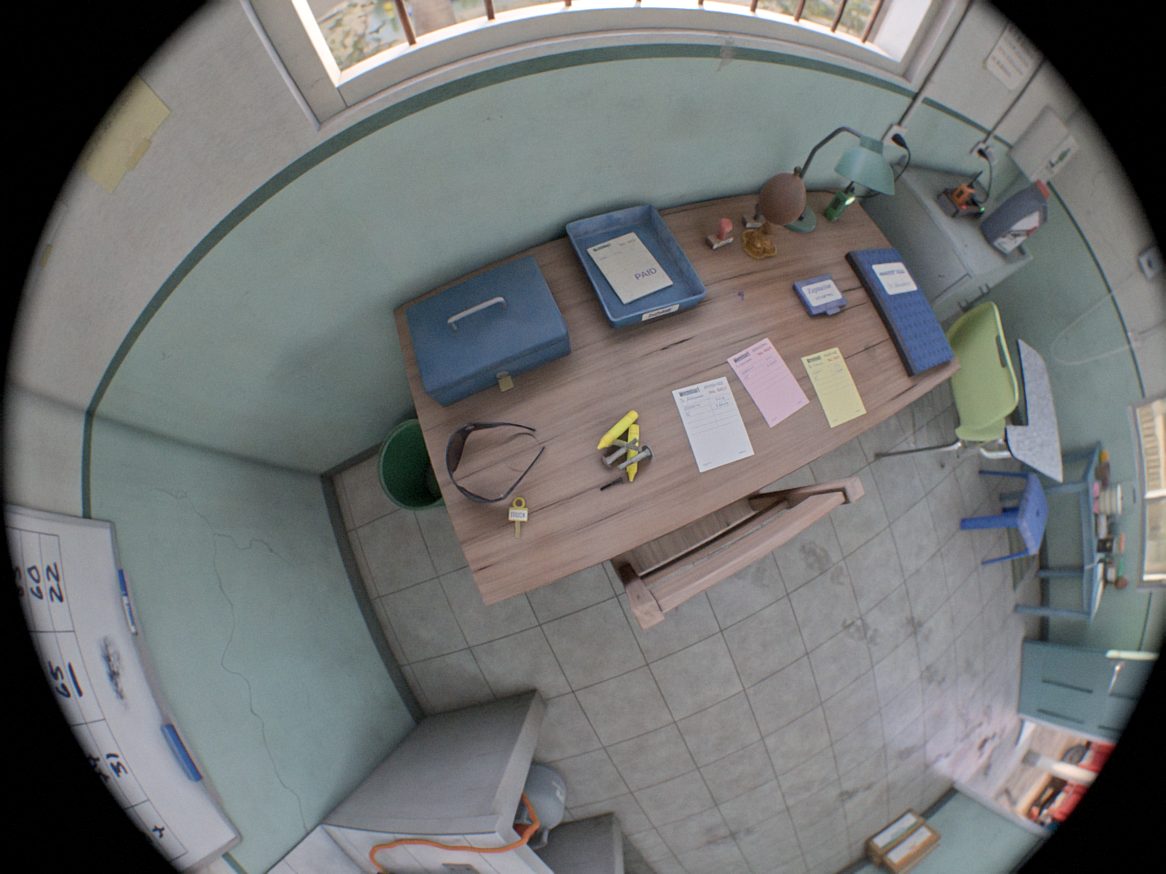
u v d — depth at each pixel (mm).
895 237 830
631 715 1237
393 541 1356
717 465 638
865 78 370
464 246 645
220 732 357
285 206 346
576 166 554
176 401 487
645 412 656
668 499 630
